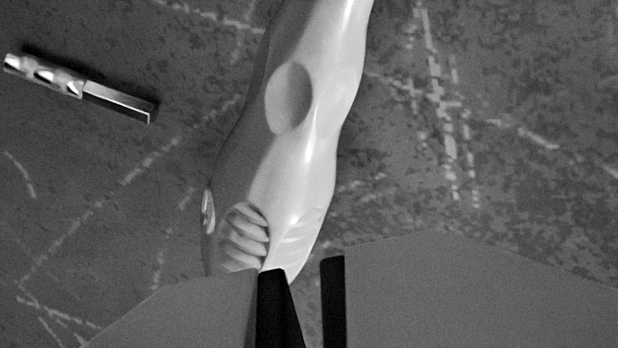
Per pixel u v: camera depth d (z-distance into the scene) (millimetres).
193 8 193
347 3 162
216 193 190
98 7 200
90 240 237
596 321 66
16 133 227
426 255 81
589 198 184
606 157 179
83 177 227
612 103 173
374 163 197
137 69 205
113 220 231
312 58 168
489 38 175
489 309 70
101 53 206
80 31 205
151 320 81
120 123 214
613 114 174
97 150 221
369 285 78
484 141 186
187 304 82
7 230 245
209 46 196
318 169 183
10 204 240
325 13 164
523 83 177
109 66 207
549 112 178
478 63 178
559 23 169
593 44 169
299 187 184
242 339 74
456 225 198
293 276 202
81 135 220
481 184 191
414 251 82
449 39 177
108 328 81
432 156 191
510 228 194
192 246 226
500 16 172
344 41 167
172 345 76
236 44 194
